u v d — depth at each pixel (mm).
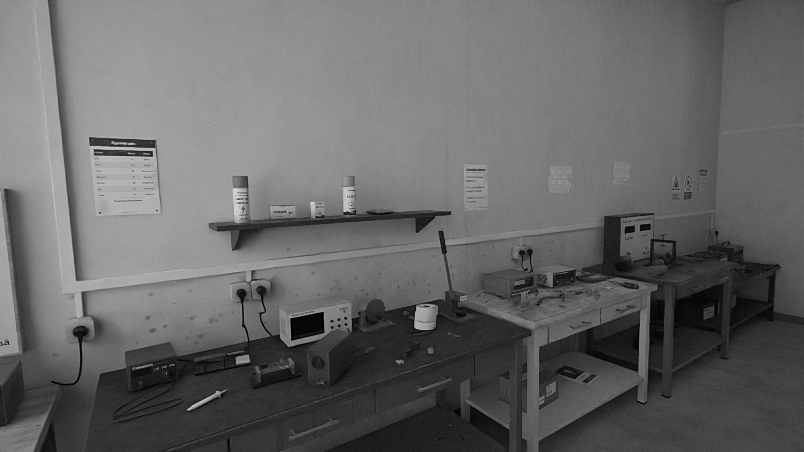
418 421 2314
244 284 1790
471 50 2520
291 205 1815
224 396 1350
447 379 1613
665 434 2463
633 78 3619
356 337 1865
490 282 2563
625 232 3399
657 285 2737
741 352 3625
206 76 1700
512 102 2757
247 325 1858
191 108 1676
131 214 1580
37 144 1417
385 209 2057
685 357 3087
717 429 2502
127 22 1538
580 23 3130
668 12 3903
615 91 3468
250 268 1829
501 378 2505
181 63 1646
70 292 1476
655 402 2826
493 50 2626
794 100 4219
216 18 1707
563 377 2789
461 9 2454
